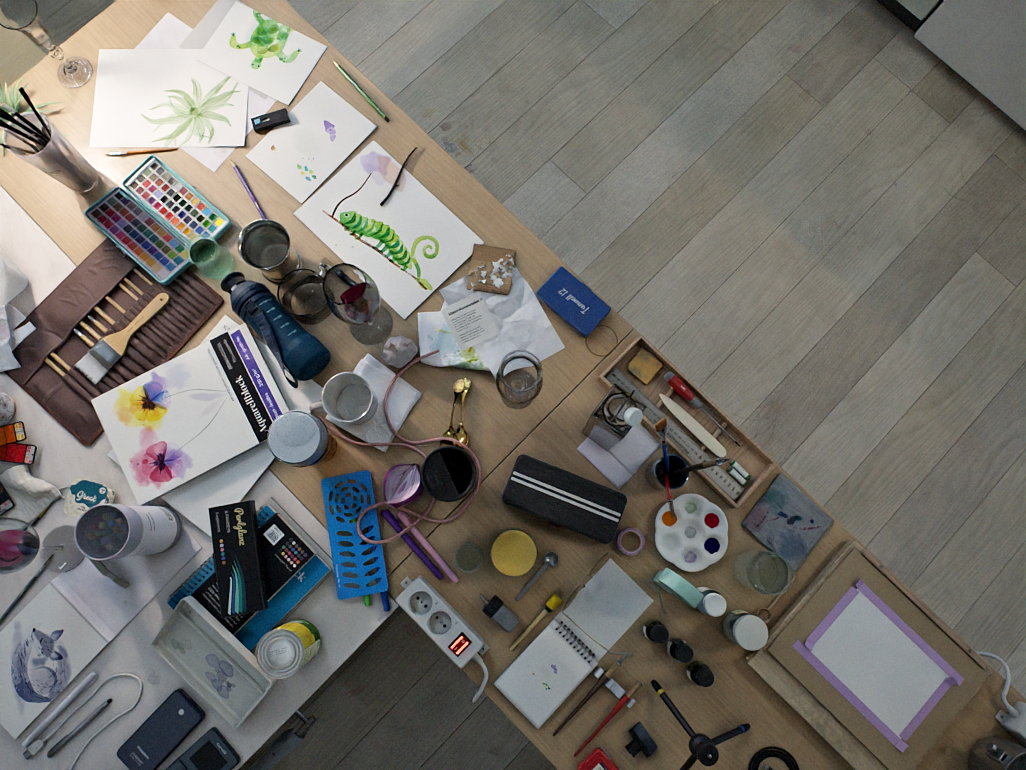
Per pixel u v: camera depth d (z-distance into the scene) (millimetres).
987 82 2073
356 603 1142
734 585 1163
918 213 2088
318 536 1159
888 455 1959
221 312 1220
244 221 1250
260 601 1075
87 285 1212
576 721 1120
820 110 2149
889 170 2110
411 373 1210
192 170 1264
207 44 1303
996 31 1944
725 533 1161
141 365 1190
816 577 1162
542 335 1227
